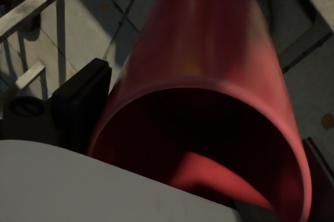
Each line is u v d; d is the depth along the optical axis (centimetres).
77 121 8.7
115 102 8.7
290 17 86.5
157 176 15.6
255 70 9.0
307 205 9.2
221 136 18.4
